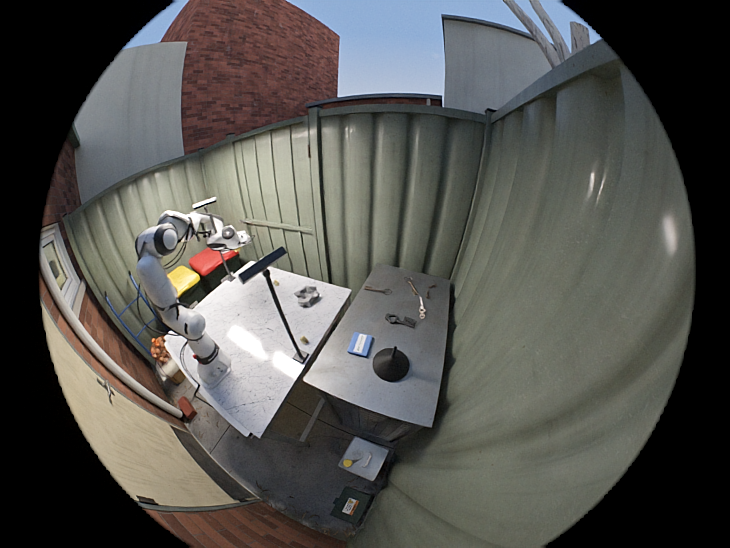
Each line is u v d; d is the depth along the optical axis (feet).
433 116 2.246
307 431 3.134
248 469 2.342
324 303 3.632
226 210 5.301
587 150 0.350
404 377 1.972
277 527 0.942
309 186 3.636
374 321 2.680
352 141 2.924
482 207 2.395
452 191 2.814
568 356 0.426
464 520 0.296
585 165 0.392
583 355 0.344
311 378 1.921
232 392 1.964
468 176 2.574
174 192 3.929
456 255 3.400
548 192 0.758
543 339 0.639
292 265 5.361
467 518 0.296
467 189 2.694
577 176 0.469
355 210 3.686
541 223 0.847
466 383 1.492
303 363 2.558
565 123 0.451
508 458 0.478
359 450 2.632
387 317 2.694
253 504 1.366
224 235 2.420
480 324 1.781
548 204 0.765
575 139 0.414
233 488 1.531
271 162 3.645
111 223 1.889
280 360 2.552
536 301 0.829
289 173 3.660
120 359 1.719
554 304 0.687
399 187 3.123
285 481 2.344
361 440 2.814
